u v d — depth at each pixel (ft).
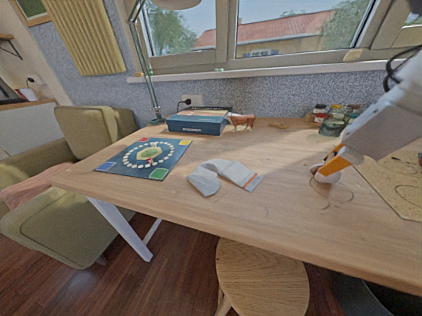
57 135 4.097
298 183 1.029
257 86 2.245
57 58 3.145
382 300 2.023
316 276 2.388
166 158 1.422
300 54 2.043
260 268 1.387
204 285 2.377
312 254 0.644
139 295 2.319
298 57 2.069
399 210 0.790
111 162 1.421
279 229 0.749
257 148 1.507
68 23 2.384
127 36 2.507
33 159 2.904
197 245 2.929
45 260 2.862
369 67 1.624
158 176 1.180
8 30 3.118
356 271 0.607
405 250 0.633
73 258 2.032
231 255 1.495
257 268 1.389
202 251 2.826
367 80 1.818
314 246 0.670
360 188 0.954
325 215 0.801
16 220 1.500
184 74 2.318
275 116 2.423
